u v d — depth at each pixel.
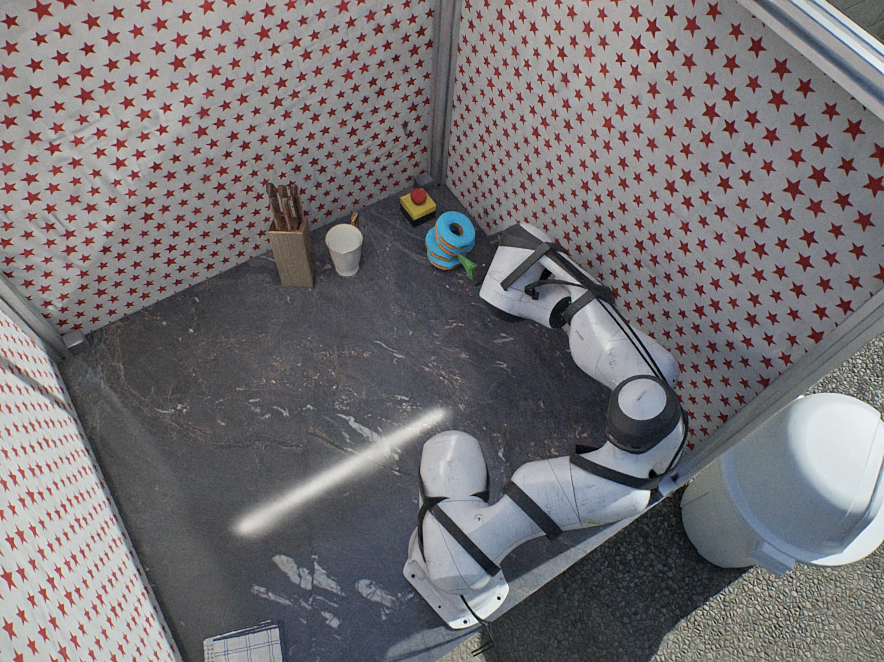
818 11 0.725
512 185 1.514
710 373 1.214
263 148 1.403
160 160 1.276
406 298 1.641
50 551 0.896
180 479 1.394
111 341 1.533
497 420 1.505
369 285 1.652
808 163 0.842
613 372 1.085
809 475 1.615
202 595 1.290
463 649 2.045
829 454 1.635
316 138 1.468
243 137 1.349
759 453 1.745
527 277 1.238
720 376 1.193
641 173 1.124
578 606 2.127
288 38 1.225
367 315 1.611
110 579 1.079
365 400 1.507
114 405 1.460
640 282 1.269
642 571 2.192
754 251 0.989
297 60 1.276
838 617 2.161
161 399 1.475
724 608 2.152
